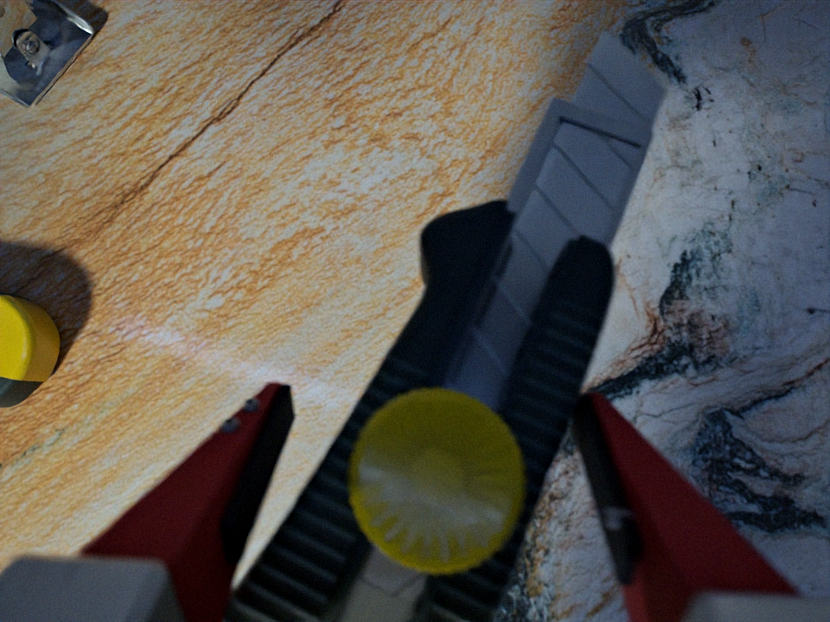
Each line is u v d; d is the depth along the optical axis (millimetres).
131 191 249
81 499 225
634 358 249
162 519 69
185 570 65
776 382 251
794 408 249
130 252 244
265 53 265
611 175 114
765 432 246
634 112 119
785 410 249
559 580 230
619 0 282
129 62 260
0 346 212
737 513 239
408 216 255
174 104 258
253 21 268
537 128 267
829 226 266
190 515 69
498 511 77
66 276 241
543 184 114
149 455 229
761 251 262
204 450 82
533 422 89
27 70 253
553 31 277
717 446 244
